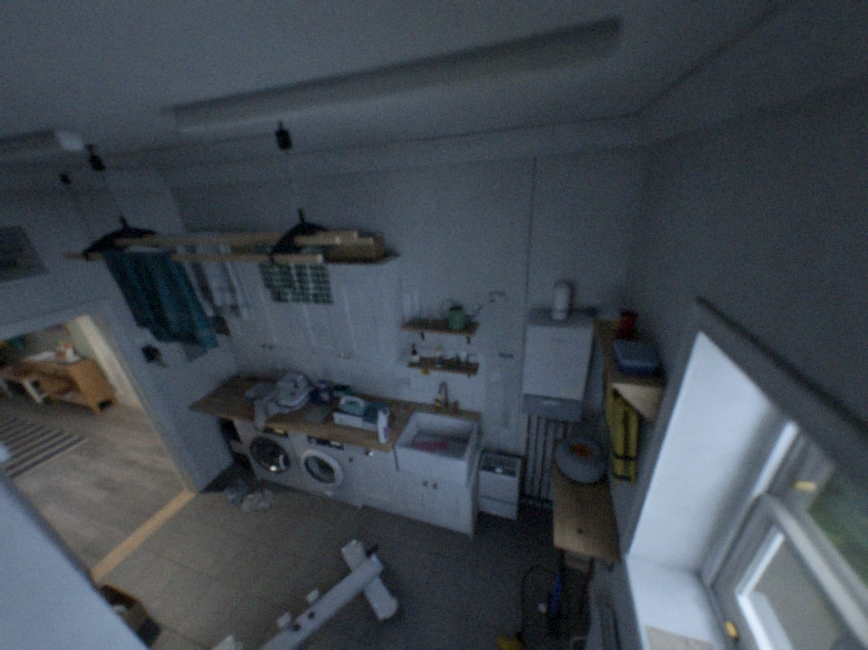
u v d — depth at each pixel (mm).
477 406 2795
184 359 3074
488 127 1663
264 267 1687
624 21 606
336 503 3096
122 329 2598
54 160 1879
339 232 1326
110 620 875
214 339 1527
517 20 572
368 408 2749
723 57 816
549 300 2219
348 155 2173
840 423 519
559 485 1995
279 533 2859
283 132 1150
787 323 677
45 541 744
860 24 538
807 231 646
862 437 487
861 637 774
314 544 2750
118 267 1453
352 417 2671
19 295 2096
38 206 2144
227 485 3372
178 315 1469
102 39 551
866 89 553
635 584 1391
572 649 2047
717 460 1170
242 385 3452
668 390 1180
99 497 3341
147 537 2907
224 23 521
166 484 3436
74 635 807
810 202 646
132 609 2234
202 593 2466
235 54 635
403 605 2312
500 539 2692
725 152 975
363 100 790
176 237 1615
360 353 2548
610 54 617
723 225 950
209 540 2843
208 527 2955
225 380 3517
